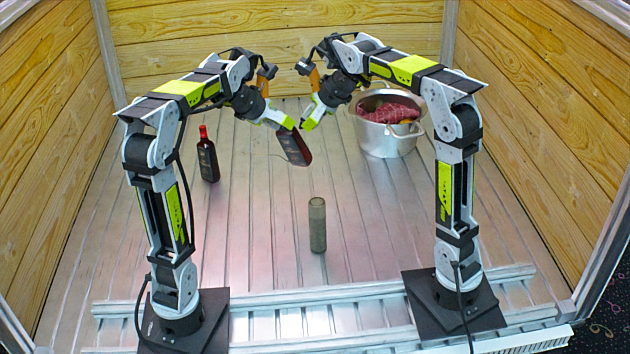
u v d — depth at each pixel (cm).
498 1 128.4
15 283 92.6
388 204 130.6
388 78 85.5
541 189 116.8
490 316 95.6
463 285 91.5
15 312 90.7
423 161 146.0
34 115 107.6
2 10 84.5
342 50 92.7
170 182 78.7
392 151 145.2
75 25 133.6
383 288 103.9
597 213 92.5
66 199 124.3
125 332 98.9
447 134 78.9
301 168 144.6
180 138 77.4
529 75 117.0
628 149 80.4
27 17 102.6
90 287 110.5
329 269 112.8
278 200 133.2
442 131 79.5
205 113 175.6
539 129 115.2
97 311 99.9
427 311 97.0
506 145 135.5
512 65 125.9
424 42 171.3
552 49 104.0
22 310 93.8
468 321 93.9
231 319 101.9
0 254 87.9
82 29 139.4
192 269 89.8
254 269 113.4
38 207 107.4
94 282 110.2
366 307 103.7
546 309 97.1
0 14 83.8
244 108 100.4
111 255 117.5
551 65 105.5
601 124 88.5
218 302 99.3
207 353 91.0
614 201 80.8
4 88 92.9
